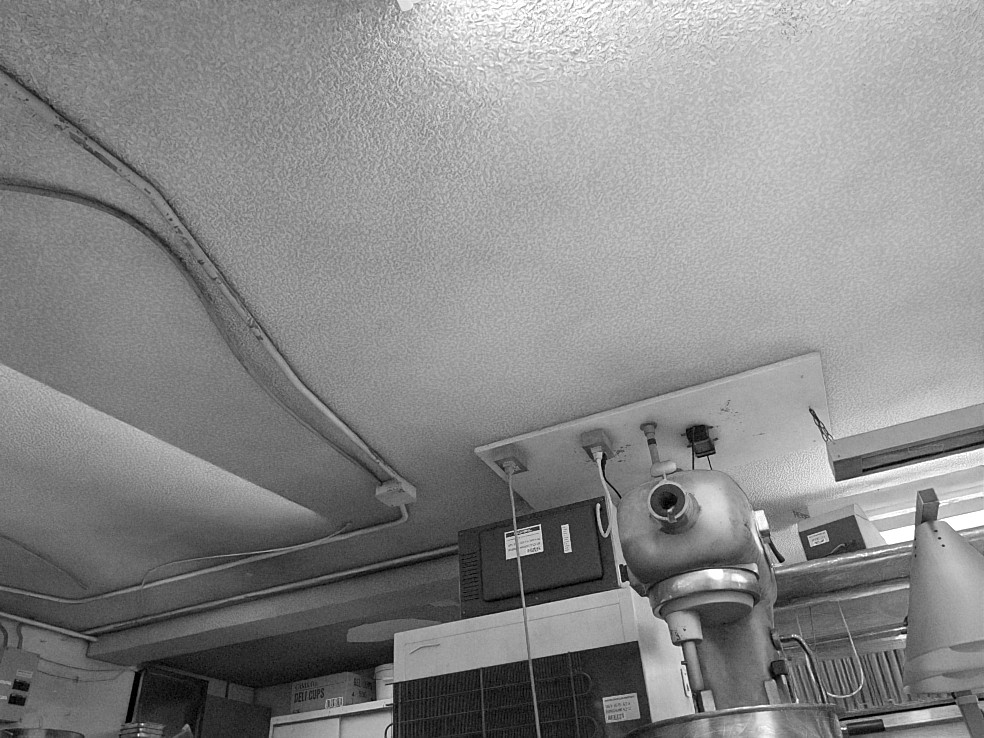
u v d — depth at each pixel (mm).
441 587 2996
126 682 3724
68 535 2603
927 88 1274
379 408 2029
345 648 4051
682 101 1270
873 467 2057
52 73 1152
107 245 1464
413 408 2039
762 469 2498
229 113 1234
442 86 1218
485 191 1411
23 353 1732
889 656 4609
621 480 2455
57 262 1494
